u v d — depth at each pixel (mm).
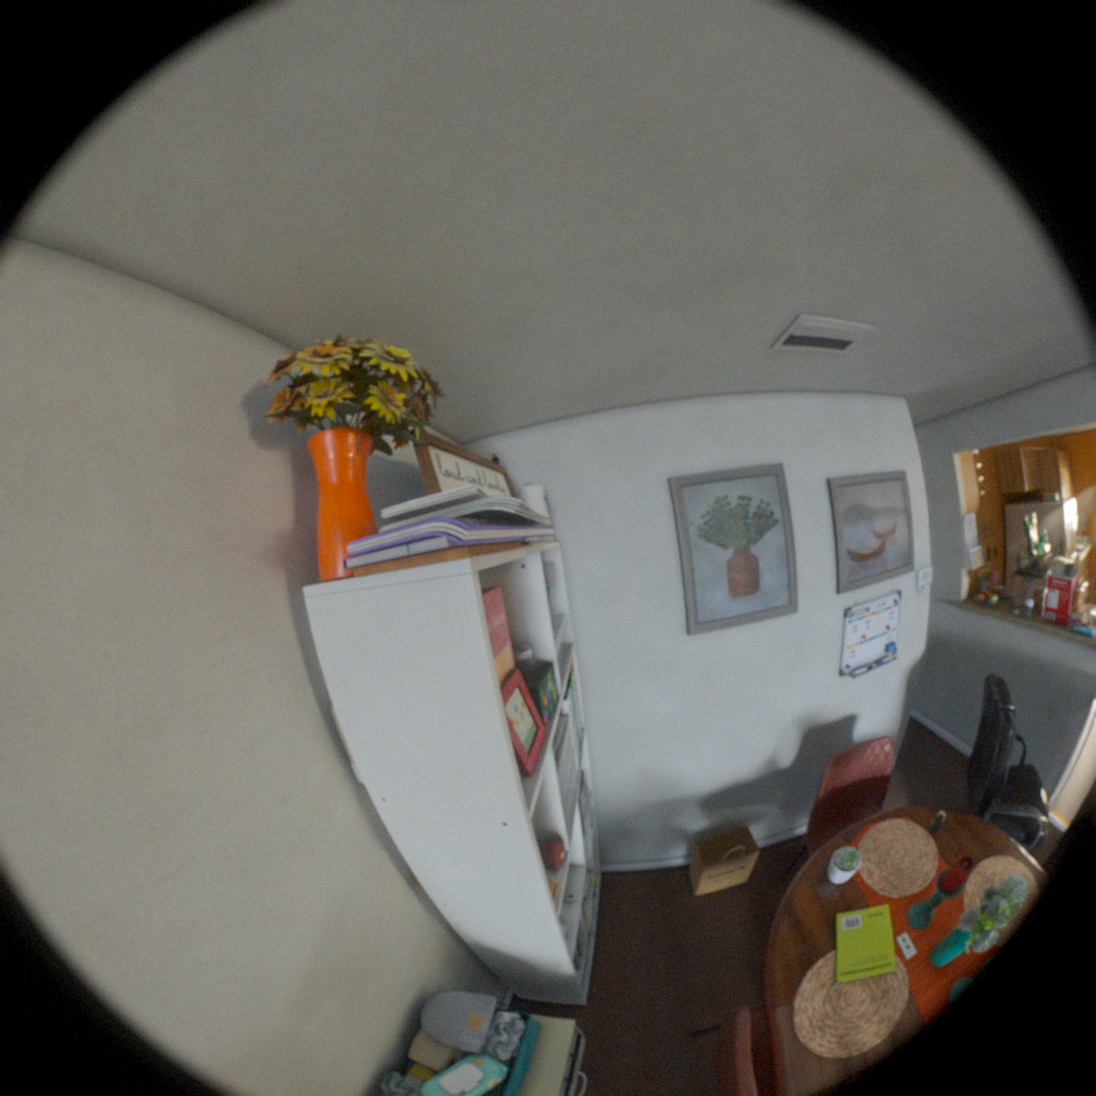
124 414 136
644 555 1075
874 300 261
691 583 1018
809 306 380
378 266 306
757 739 993
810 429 861
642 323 550
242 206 105
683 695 1069
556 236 311
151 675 167
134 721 127
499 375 730
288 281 260
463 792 354
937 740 682
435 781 364
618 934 759
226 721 251
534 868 343
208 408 264
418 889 449
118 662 128
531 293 442
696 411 982
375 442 545
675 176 179
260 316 295
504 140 143
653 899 920
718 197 196
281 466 411
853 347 472
